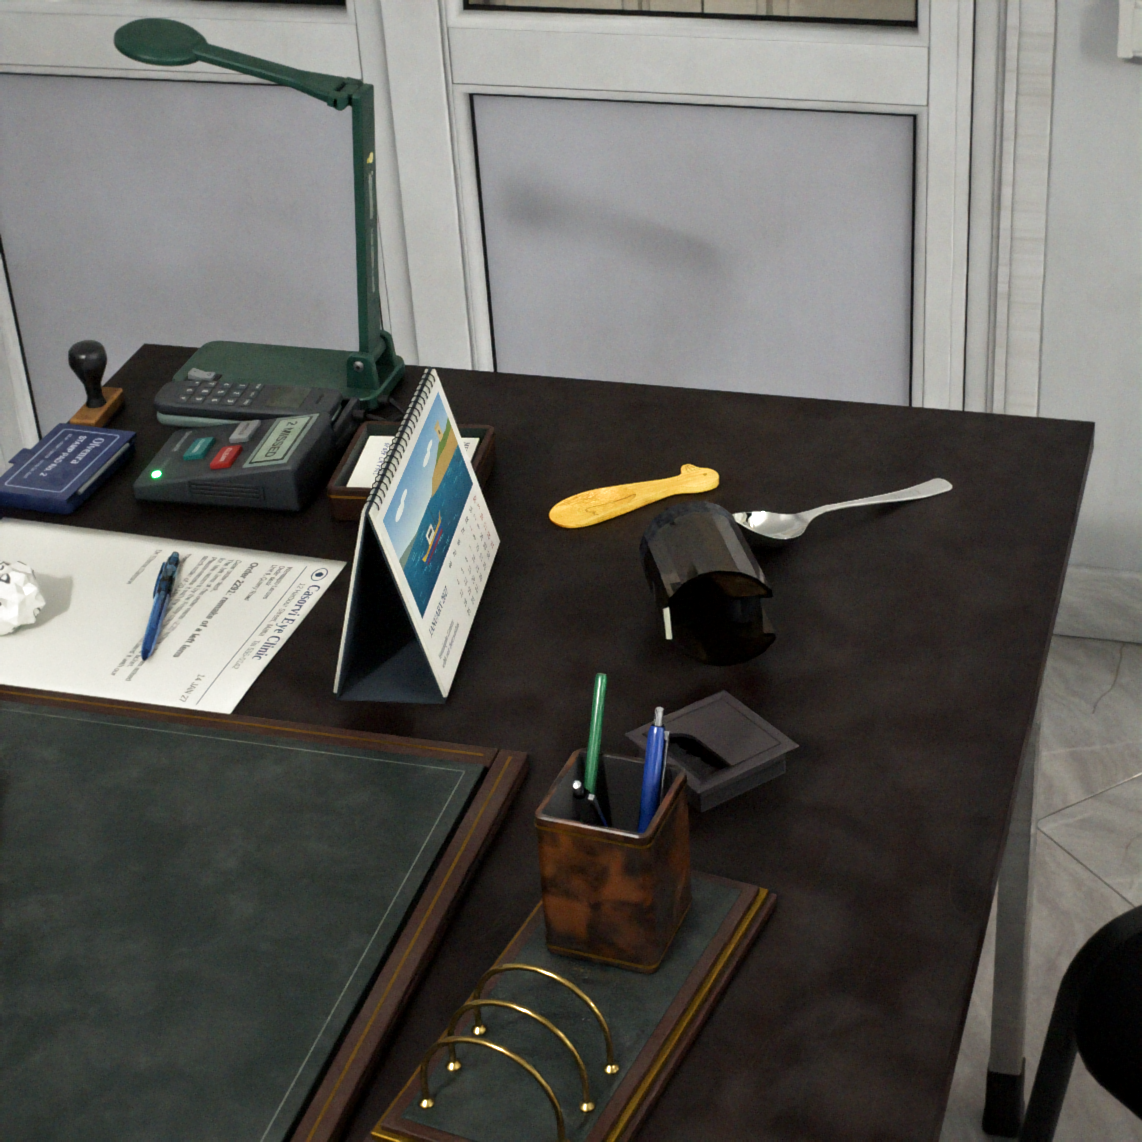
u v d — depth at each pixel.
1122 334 2.702
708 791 1.450
